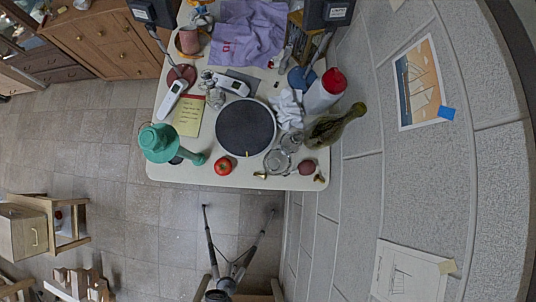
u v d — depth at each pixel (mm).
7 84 1077
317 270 652
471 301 121
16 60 843
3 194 1244
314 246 722
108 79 1336
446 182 206
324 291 558
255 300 1046
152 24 377
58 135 1355
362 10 415
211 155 621
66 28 693
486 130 144
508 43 91
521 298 65
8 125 1347
